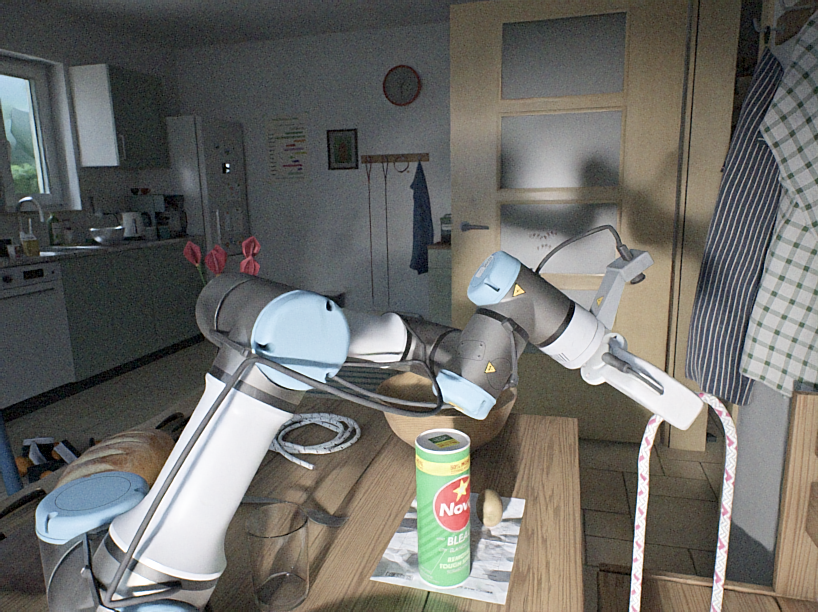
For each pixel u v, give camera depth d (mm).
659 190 2522
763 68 1330
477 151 2696
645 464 652
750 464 1511
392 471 990
